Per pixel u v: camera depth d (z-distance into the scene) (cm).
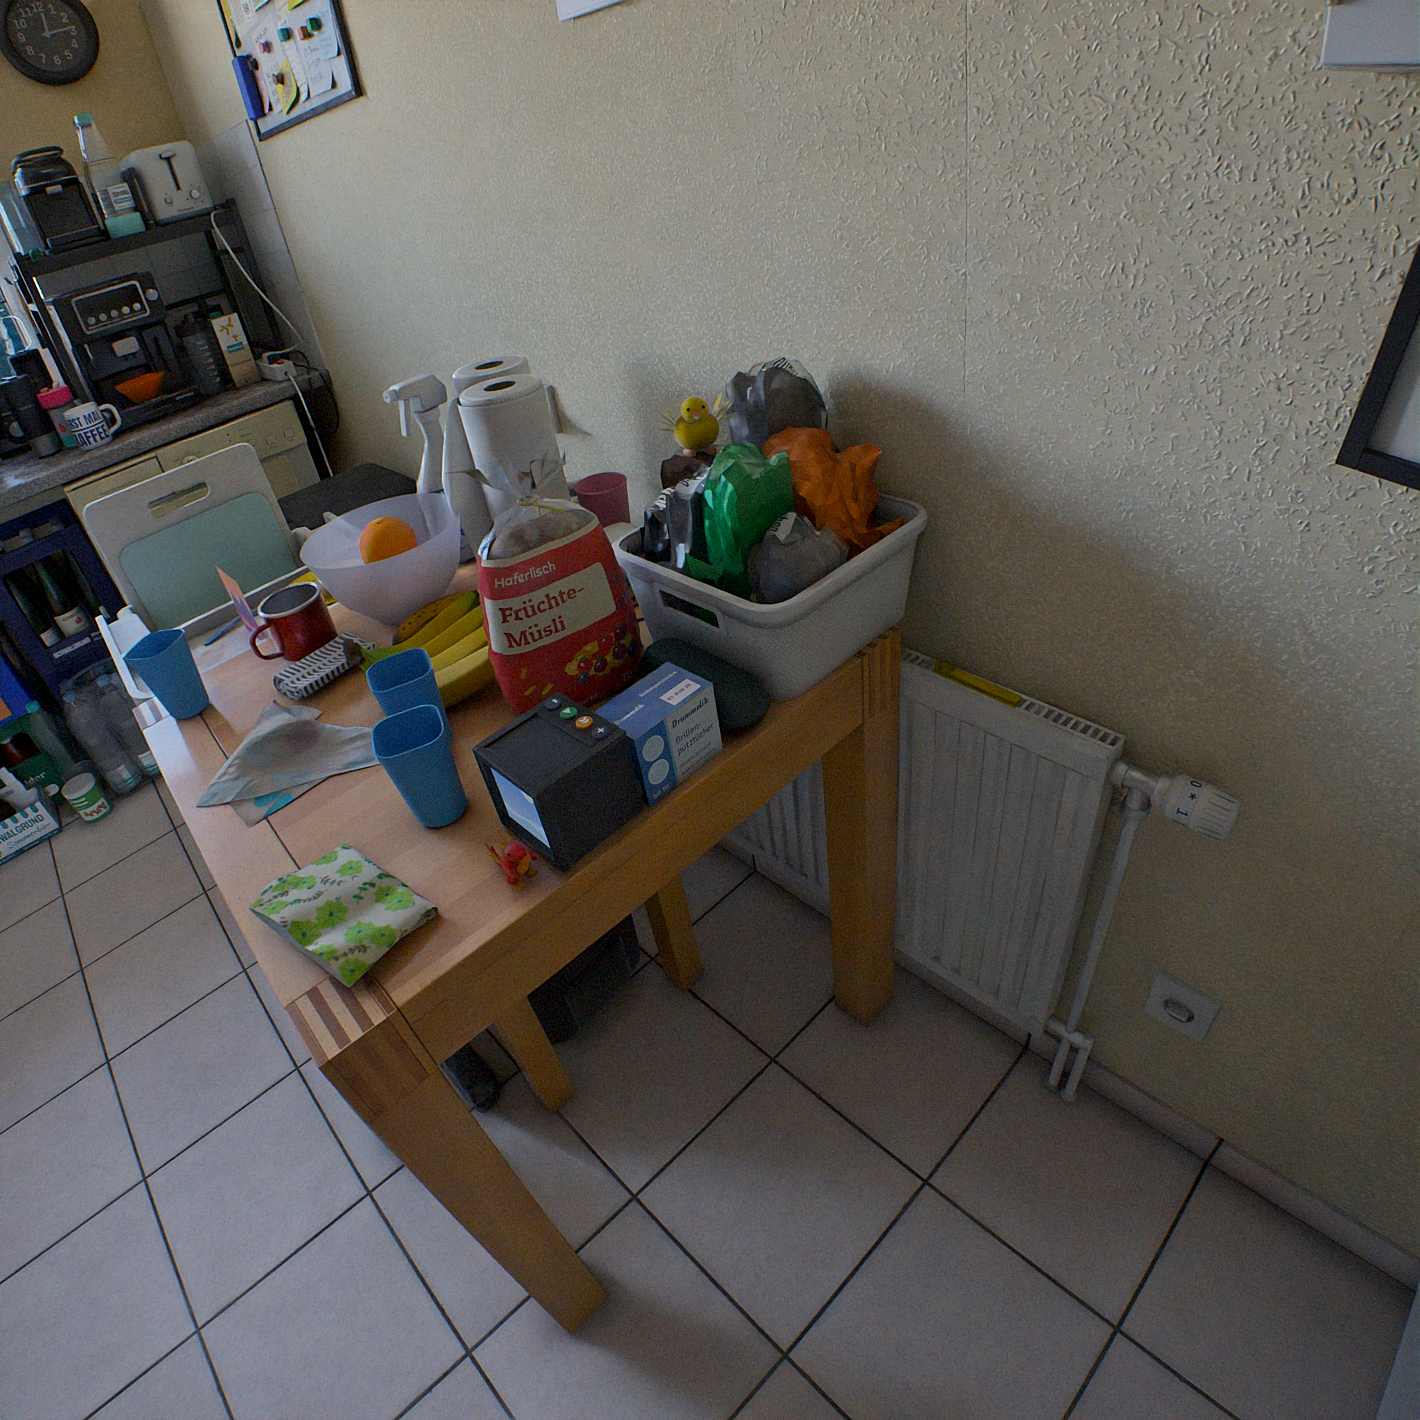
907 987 135.7
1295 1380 81.8
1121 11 51.7
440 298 143.1
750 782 80.7
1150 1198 102.1
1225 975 88.1
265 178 177.3
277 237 187.7
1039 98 59.0
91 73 183.4
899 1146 113.8
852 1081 123.2
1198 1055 97.2
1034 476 77.1
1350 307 51.2
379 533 101.1
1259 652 68.5
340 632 106.7
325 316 188.3
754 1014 135.3
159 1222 112.9
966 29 59.9
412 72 115.4
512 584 75.4
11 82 172.3
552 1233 84.7
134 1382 94.3
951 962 118.4
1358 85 44.4
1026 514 79.8
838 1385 89.8
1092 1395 84.8
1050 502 77.2
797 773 86.3
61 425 177.7
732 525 76.2
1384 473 53.0
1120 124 55.9
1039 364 70.9
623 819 70.2
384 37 115.9
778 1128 118.5
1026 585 84.0
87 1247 109.7
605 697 86.7
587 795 65.9
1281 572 63.8
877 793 101.1
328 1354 97.0
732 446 79.7
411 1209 113.1
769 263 87.1
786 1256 103.3
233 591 110.7
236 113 172.4
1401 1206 83.1
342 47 123.4
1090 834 86.5
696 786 74.5
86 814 194.0
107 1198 116.2
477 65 104.1
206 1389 93.6
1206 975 90.3
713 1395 90.4
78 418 172.5
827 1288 99.3
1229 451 62.4
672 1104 123.7
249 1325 100.3
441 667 89.5
